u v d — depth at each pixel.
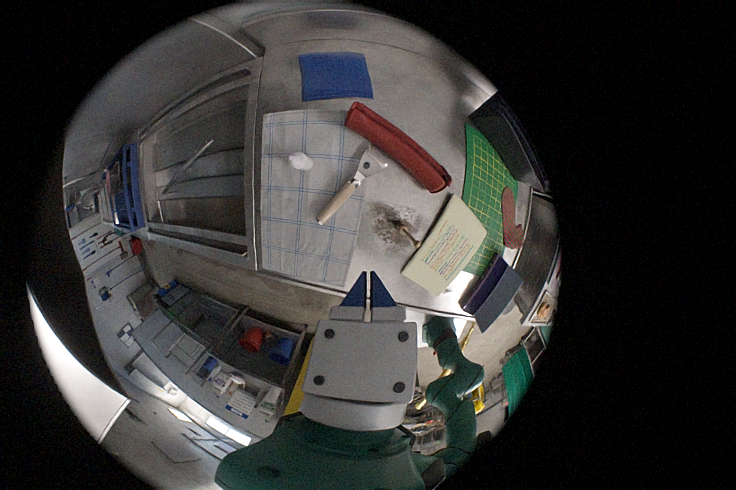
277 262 0.440
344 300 0.118
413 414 1.638
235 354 1.882
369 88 0.163
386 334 0.074
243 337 1.761
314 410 0.061
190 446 1.445
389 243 0.315
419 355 1.537
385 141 0.187
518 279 0.112
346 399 0.059
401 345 0.066
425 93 0.116
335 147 0.260
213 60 0.137
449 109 0.109
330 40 0.098
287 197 0.345
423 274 0.302
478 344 1.077
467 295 0.274
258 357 1.978
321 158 0.280
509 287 0.144
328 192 0.311
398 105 0.165
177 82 0.175
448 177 0.156
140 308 2.753
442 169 0.160
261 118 0.267
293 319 1.910
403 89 0.136
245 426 1.099
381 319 0.093
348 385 0.064
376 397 0.054
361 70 0.136
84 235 1.322
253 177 0.351
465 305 0.270
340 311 0.110
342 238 0.348
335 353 0.079
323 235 0.360
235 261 0.499
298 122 0.254
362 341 0.077
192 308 2.180
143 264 3.204
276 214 0.374
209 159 0.453
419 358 1.562
